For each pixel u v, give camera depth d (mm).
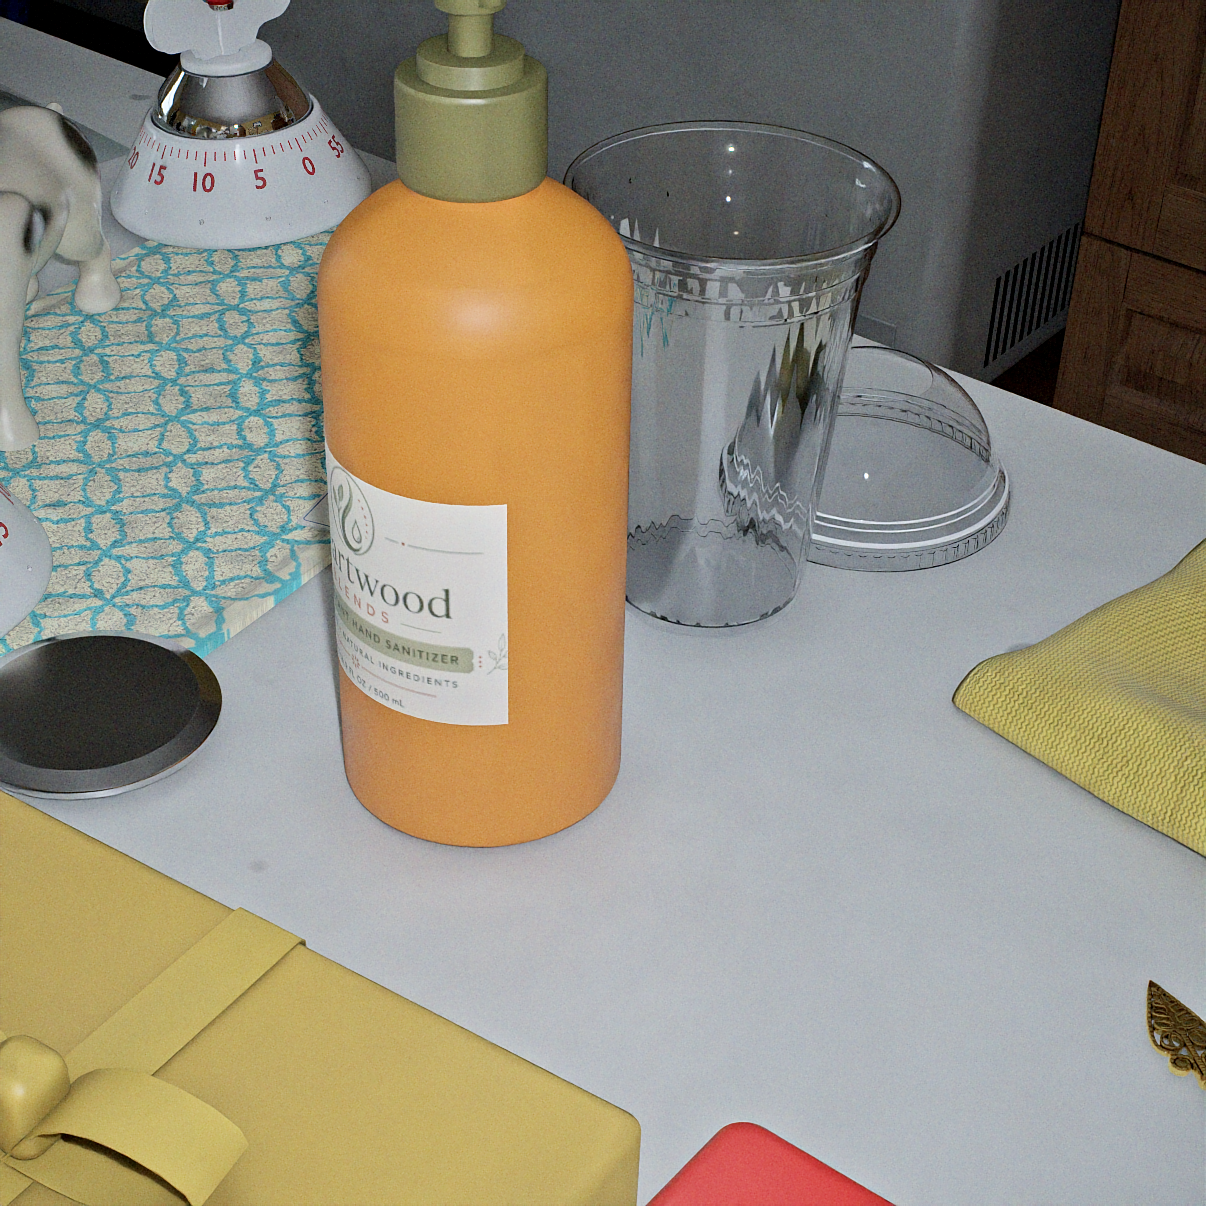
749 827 622
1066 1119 538
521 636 570
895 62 2018
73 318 847
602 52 2228
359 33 2430
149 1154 412
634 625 700
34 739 629
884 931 589
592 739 605
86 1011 468
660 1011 563
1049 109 2122
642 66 2204
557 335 527
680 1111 536
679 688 674
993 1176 522
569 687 587
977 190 2062
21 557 683
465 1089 454
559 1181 435
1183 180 1926
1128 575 732
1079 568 734
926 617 709
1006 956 583
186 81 894
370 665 586
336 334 539
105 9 2965
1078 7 2087
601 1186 436
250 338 838
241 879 598
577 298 529
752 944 584
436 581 559
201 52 890
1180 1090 546
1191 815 611
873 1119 536
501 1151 441
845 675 682
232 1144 420
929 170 2047
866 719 664
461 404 530
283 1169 435
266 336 840
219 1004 470
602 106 2259
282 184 894
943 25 1970
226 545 723
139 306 856
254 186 890
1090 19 2119
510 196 526
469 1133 444
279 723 654
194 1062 458
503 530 550
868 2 2008
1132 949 587
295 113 902
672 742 652
